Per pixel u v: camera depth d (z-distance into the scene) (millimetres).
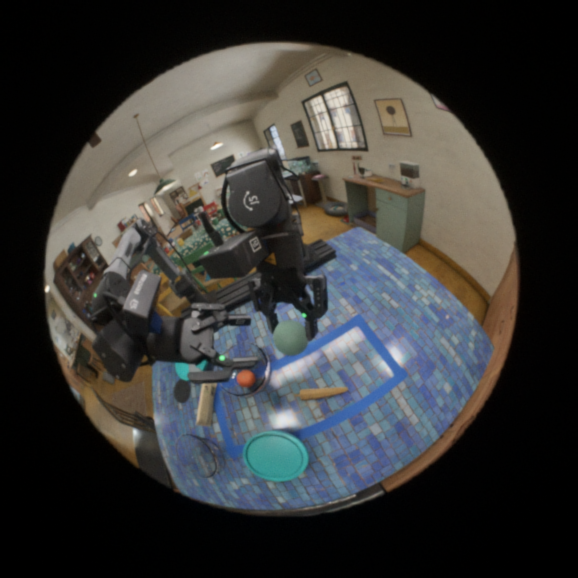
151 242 390
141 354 155
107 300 115
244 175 152
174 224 7904
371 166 1781
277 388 386
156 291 155
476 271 870
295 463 183
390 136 1134
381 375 321
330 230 2496
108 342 104
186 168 4318
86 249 1481
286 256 219
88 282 1595
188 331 221
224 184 174
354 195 2141
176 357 183
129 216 3715
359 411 277
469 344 224
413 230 1491
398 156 1257
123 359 112
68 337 2285
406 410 223
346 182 1970
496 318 341
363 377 337
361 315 465
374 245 659
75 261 1227
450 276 1208
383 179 1588
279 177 207
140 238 320
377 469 126
